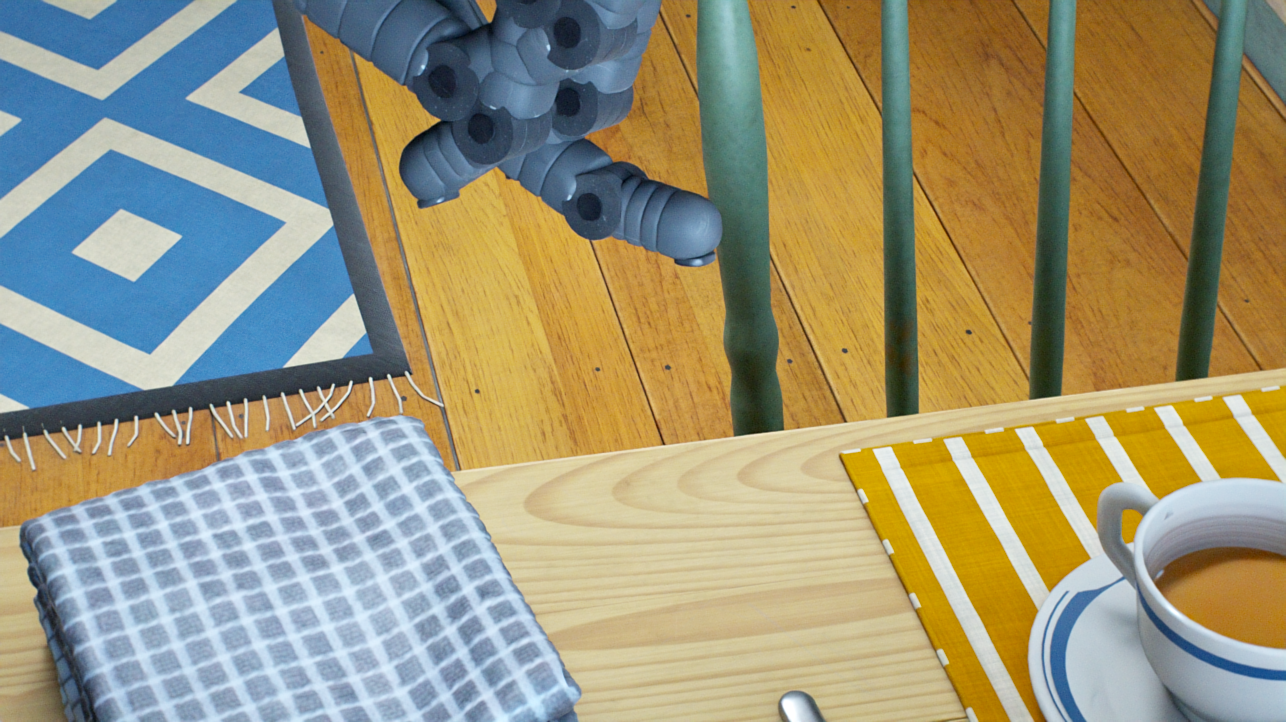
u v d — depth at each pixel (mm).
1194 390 1025
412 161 563
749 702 879
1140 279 2396
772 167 2534
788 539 947
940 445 989
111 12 2735
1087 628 891
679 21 2759
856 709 878
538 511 956
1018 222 2467
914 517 956
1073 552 942
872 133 2589
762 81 2664
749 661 895
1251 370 2288
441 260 2394
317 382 2233
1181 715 865
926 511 958
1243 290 2386
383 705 791
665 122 2596
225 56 2668
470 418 2207
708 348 2295
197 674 794
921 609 914
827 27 2757
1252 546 880
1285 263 2423
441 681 792
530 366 2268
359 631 811
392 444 869
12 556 929
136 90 2609
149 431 2182
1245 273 2409
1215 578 869
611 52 538
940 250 2426
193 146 2529
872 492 966
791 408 2229
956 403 2240
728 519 955
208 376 2235
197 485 858
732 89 1173
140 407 2200
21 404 2199
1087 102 2647
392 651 805
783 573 932
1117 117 2625
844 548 944
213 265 2369
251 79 2633
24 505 2102
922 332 2322
